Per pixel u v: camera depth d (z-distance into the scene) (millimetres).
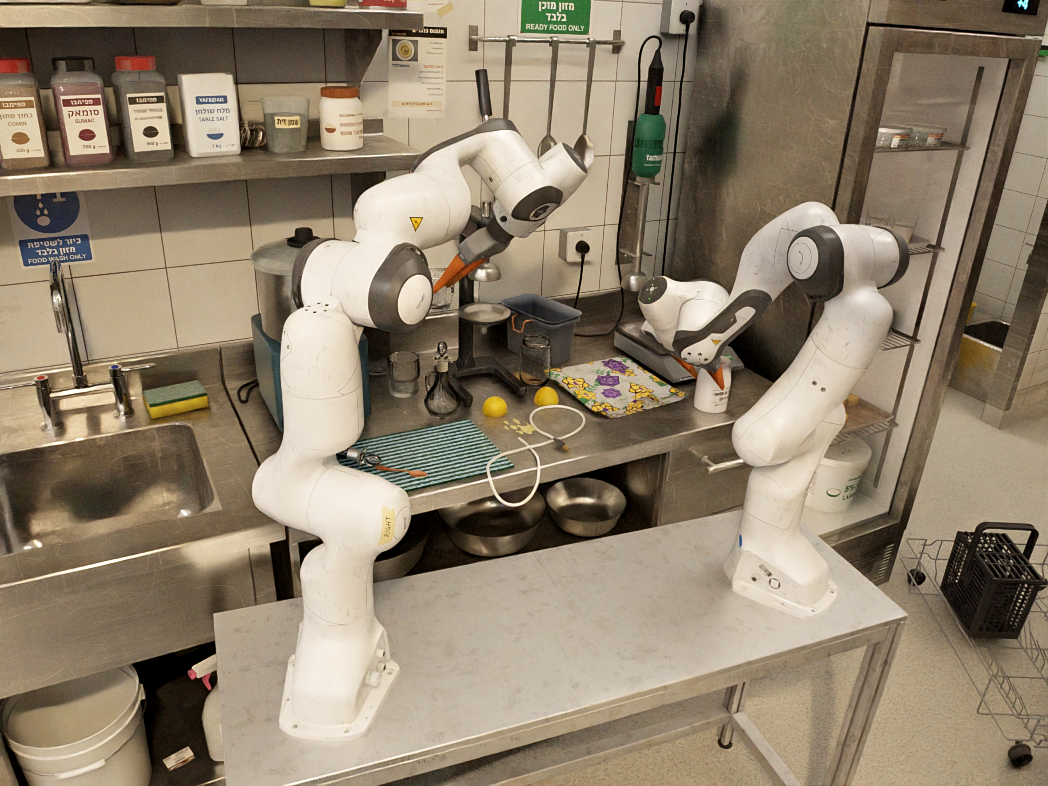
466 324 2052
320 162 1657
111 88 1669
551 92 2080
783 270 1441
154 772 1778
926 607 2738
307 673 1240
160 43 1678
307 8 1530
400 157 1731
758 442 1407
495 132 1351
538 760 1959
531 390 2055
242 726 1240
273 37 1775
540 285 2371
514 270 2310
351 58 1826
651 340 2206
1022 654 2541
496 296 2317
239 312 1991
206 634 1563
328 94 1686
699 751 2169
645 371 2159
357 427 1138
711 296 1651
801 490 1505
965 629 2572
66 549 1396
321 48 1831
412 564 1821
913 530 3155
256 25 1497
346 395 1100
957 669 2474
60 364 1842
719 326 1560
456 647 1417
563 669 1380
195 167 1549
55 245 1739
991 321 4558
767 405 1423
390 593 1538
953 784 2090
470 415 1919
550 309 2247
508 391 2044
